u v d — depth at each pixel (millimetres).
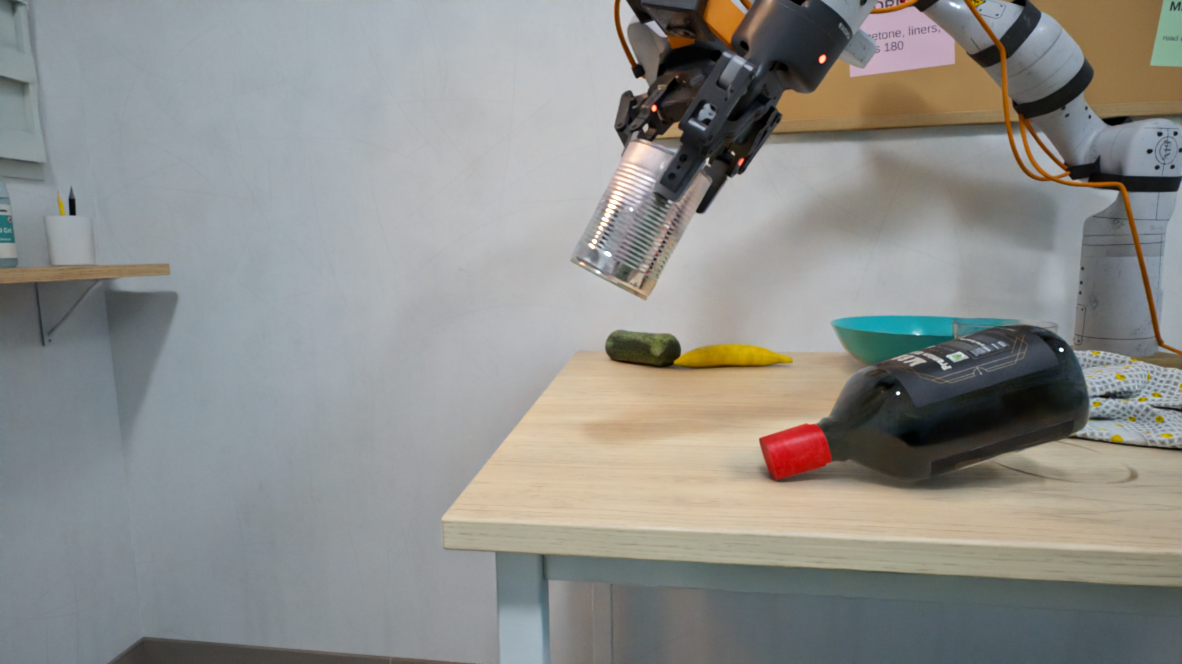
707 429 659
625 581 482
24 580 1183
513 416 1251
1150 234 897
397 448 1297
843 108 1077
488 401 1255
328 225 1258
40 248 1213
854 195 1104
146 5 1256
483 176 1198
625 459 571
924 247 1098
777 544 420
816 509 454
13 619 1162
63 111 1260
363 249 1253
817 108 1083
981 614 1164
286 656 1391
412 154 1213
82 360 1301
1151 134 876
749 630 1234
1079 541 398
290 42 1221
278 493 1353
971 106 1048
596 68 1142
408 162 1217
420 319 1254
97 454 1336
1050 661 1156
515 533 447
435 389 1268
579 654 1295
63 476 1260
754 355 984
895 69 1056
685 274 1165
